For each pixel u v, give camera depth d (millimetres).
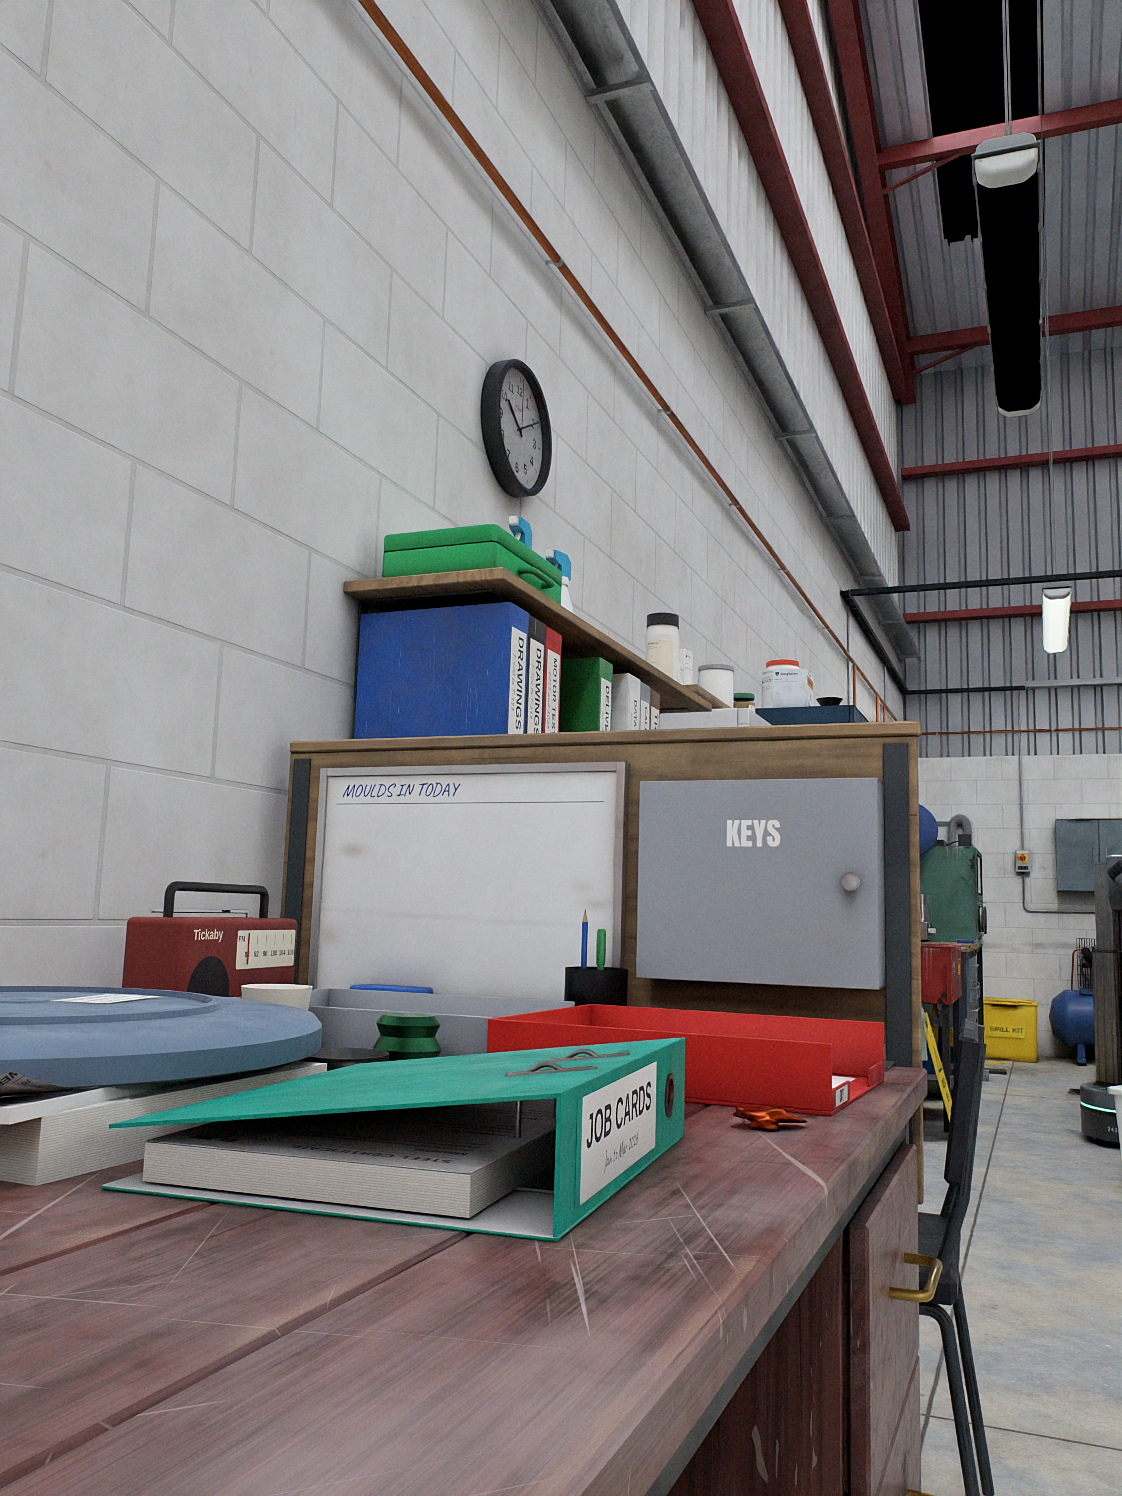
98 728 1468
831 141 6923
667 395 3800
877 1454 961
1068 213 8690
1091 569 9701
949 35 7543
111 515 1498
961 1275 3463
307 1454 368
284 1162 675
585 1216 660
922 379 10420
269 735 1792
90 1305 497
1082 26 7344
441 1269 560
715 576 4306
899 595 10261
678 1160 824
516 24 2743
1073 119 7823
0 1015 818
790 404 5160
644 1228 643
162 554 1583
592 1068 735
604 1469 373
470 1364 445
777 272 5674
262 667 1781
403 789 1708
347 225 2037
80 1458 361
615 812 1581
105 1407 398
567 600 2681
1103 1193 4579
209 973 1422
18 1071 737
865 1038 1265
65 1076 749
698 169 4353
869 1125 986
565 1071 737
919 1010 1415
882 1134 1002
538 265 2827
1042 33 7431
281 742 1820
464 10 2488
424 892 1671
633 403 3473
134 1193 688
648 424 3604
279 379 1841
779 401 5133
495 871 1635
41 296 1401
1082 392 9896
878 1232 1001
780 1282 617
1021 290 3492
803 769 1508
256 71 1806
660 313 3752
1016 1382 2667
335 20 2019
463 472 2426
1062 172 8370
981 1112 6452
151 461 1568
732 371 4637
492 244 2587
